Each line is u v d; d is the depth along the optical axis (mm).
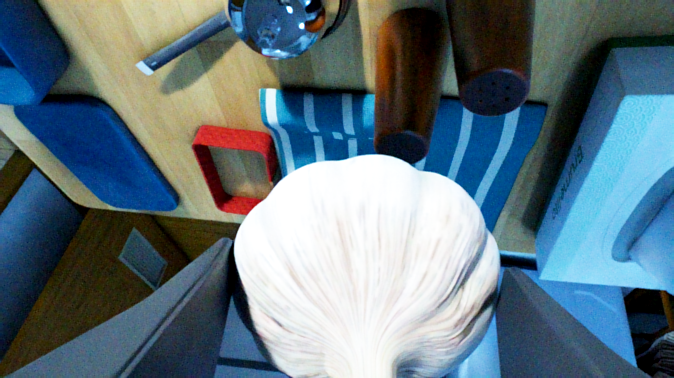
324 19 254
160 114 405
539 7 261
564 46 278
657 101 238
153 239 2155
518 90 196
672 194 298
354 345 78
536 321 78
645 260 336
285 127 362
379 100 251
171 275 2333
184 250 2407
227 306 95
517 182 392
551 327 73
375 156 91
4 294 1748
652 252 331
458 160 374
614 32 265
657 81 241
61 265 1632
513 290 89
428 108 242
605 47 272
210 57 338
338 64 322
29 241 1841
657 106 241
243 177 464
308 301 81
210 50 333
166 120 410
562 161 356
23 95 353
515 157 352
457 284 81
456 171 387
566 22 265
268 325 88
